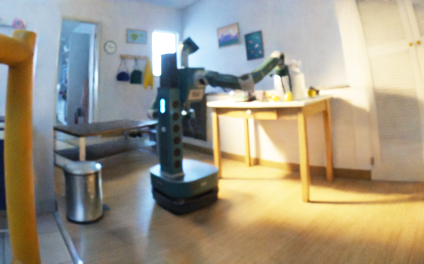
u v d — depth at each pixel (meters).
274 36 3.639
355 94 1.656
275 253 0.837
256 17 3.995
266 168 2.096
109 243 0.982
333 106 1.781
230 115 2.019
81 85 5.108
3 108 1.317
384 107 1.434
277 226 1.078
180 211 1.323
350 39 1.787
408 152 1.200
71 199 1.205
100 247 0.937
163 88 1.745
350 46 1.776
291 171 1.908
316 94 1.816
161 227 1.178
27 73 0.601
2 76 1.378
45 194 1.268
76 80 5.078
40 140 1.387
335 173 1.589
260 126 2.326
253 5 4.091
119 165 2.406
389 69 1.469
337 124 1.712
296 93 1.680
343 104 1.716
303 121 1.485
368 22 1.678
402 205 0.912
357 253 0.681
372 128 1.463
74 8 4.310
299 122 1.507
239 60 4.122
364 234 0.796
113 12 4.764
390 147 1.320
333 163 1.639
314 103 1.653
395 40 1.479
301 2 3.355
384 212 0.916
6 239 0.842
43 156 1.360
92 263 0.798
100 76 4.216
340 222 0.966
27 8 1.613
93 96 4.156
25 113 0.563
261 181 1.794
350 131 1.609
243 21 4.213
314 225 1.006
